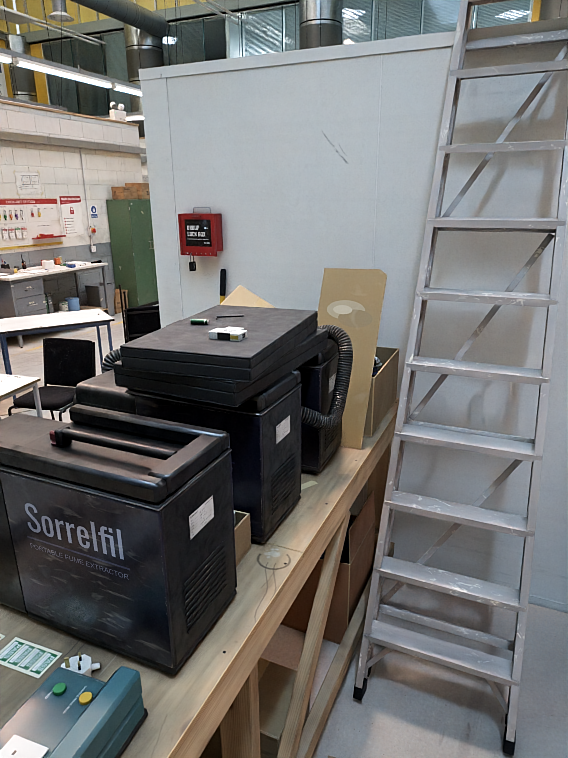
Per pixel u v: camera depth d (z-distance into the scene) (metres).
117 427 1.201
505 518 1.877
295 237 2.494
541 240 2.093
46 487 1.020
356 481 1.845
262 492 1.377
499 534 2.516
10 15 11.470
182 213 2.696
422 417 2.500
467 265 2.228
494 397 2.341
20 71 14.781
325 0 11.125
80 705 0.927
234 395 1.231
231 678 1.098
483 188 2.121
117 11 11.594
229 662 1.078
